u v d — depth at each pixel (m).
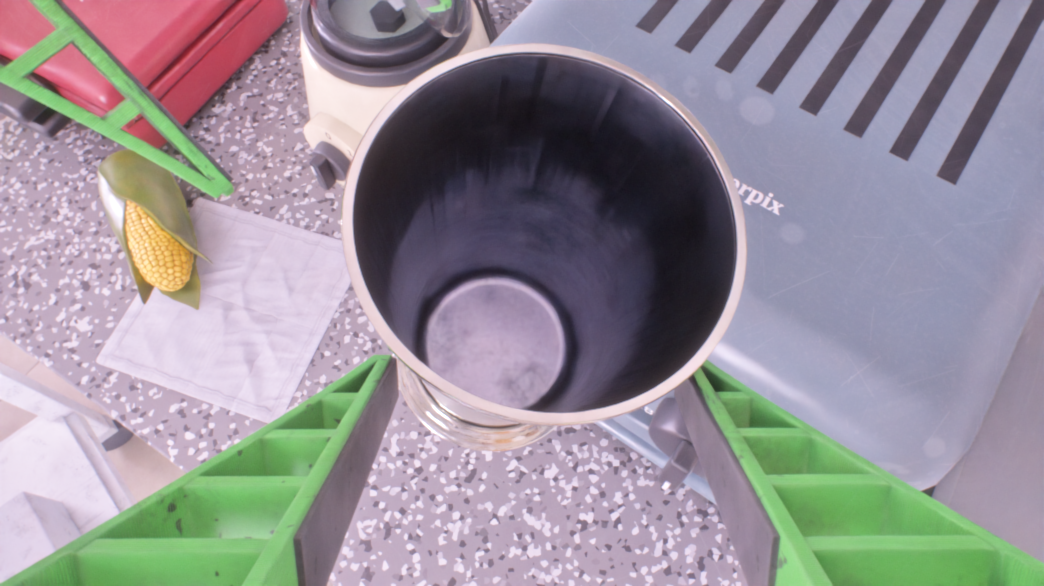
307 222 0.636
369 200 0.149
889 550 0.089
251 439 0.118
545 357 0.242
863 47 0.320
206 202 0.645
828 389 0.258
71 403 1.264
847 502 0.105
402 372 0.238
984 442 0.485
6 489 1.184
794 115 0.304
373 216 0.154
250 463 0.117
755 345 0.265
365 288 0.131
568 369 0.240
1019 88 0.310
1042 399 0.440
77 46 0.131
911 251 0.275
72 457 1.207
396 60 0.522
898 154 0.295
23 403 1.158
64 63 0.596
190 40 0.631
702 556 0.515
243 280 0.610
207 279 0.611
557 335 0.245
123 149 0.671
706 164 0.154
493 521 0.526
